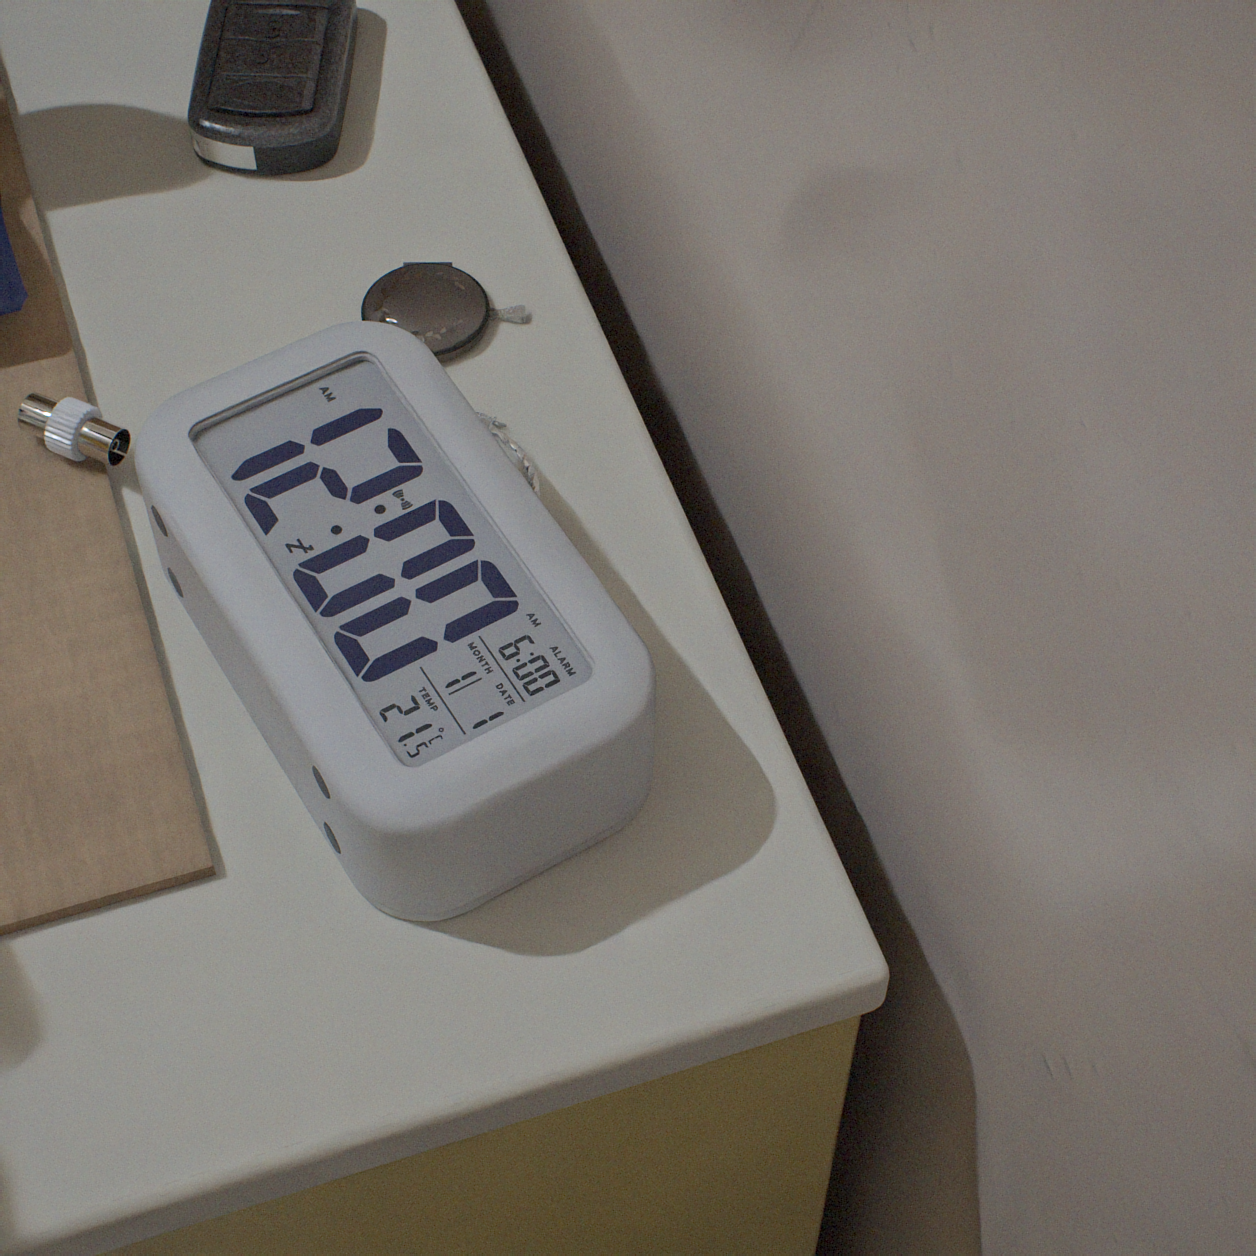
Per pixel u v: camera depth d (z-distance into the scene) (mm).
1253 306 314
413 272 619
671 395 642
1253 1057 380
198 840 518
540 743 486
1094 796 417
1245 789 356
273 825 525
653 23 562
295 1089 488
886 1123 623
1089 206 355
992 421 417
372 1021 498
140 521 576
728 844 524
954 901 513
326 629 504
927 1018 558
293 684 494
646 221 618
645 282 637
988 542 435
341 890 516
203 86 645
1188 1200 424
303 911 513
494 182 647
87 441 571
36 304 612
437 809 478
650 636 558
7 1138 481
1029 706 437
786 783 534
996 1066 515
